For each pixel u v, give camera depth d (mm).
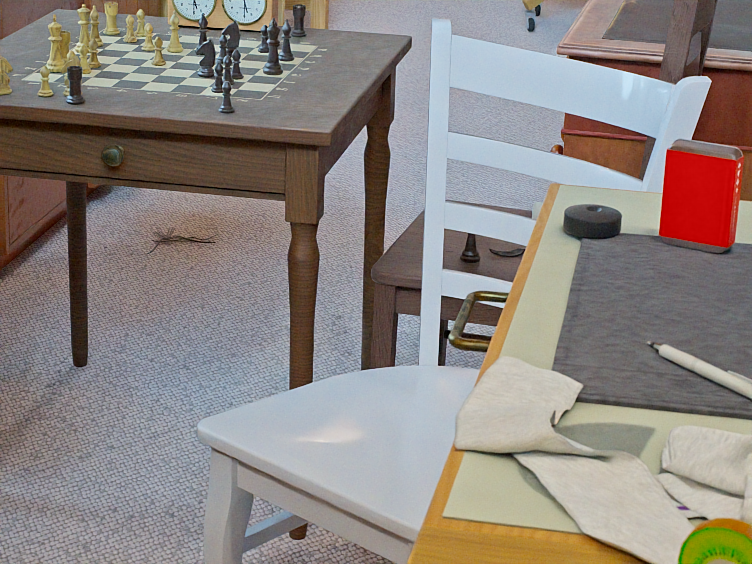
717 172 1677
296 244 2858
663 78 2727
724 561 1084
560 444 1263
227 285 4174
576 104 2448
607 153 3245
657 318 1540
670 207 1708
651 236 1746
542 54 2472
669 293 1599
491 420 1306
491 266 2994
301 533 3038
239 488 2369
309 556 2990
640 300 1580
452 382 2529
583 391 1389
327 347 3842
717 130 3182
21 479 3217
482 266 2992
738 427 1346
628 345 1480
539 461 1264
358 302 4099
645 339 1494
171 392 3595
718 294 1600
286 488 2298
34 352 3763
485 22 6977
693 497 1226
